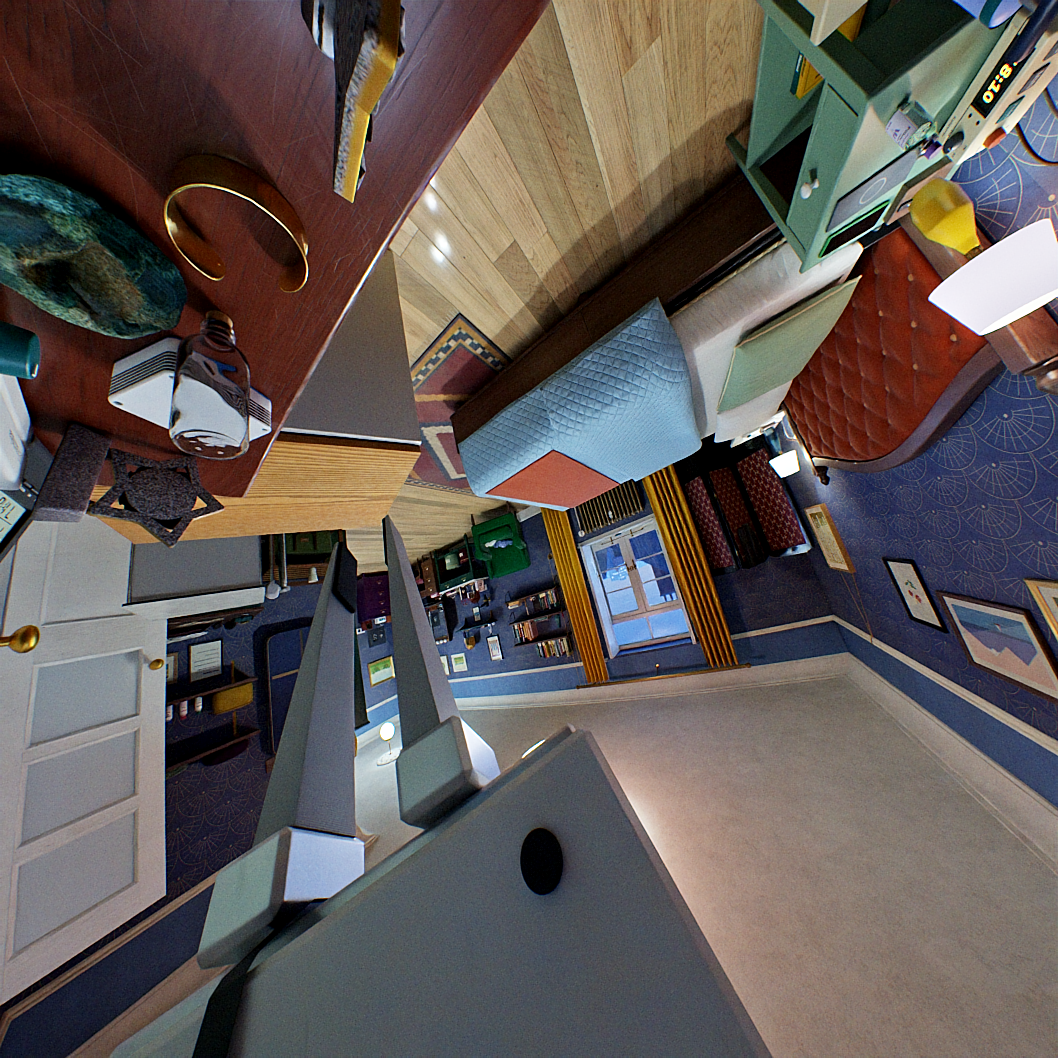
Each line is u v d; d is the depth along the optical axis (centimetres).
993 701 114.2
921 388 91.1
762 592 301.9
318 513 98.1
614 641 399.4
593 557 442.1
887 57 48.0
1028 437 74.3
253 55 11.0
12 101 9.9
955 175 69.0
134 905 111.4
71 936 96.9
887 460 120.0
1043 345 60.0
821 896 114.0
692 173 104.2
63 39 9.2
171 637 180.1
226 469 34.1
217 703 190.6
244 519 85.8
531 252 116.6
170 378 19.1
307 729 6.6
